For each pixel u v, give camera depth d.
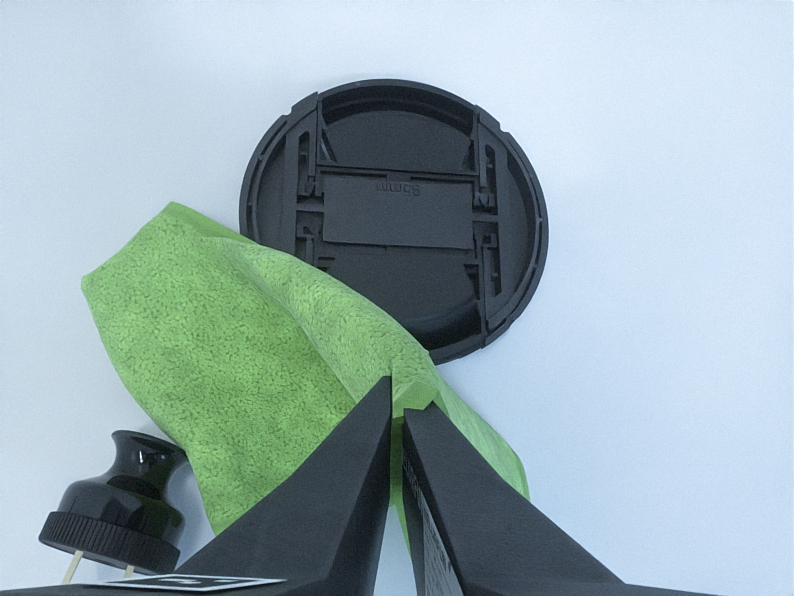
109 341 0.186
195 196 0.213
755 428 0.220
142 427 0.193
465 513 0.082
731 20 0.263
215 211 0.212
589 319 0.221
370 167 0.215
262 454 0.182
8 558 0.179
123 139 0.214
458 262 0.211
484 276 0.212
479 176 0.221
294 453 0.187
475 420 0.178
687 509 0.210
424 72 0.237
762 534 0.211
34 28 0.220
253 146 0.220
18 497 0.183
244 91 0.225
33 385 0.191
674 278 0.230
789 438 0.221
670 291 0.228
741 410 0.221
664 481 0.211
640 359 0.220
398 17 0.241
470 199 0.218
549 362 0.216
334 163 0.214
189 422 0.176
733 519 0.211
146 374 0.181
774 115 0.254
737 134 0.249
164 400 0.178
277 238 0.212
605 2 0.256
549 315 0.220
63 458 0.188
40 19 0.221
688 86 0.252
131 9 0.226
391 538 0.195
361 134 0.218
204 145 0.218
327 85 0.230
